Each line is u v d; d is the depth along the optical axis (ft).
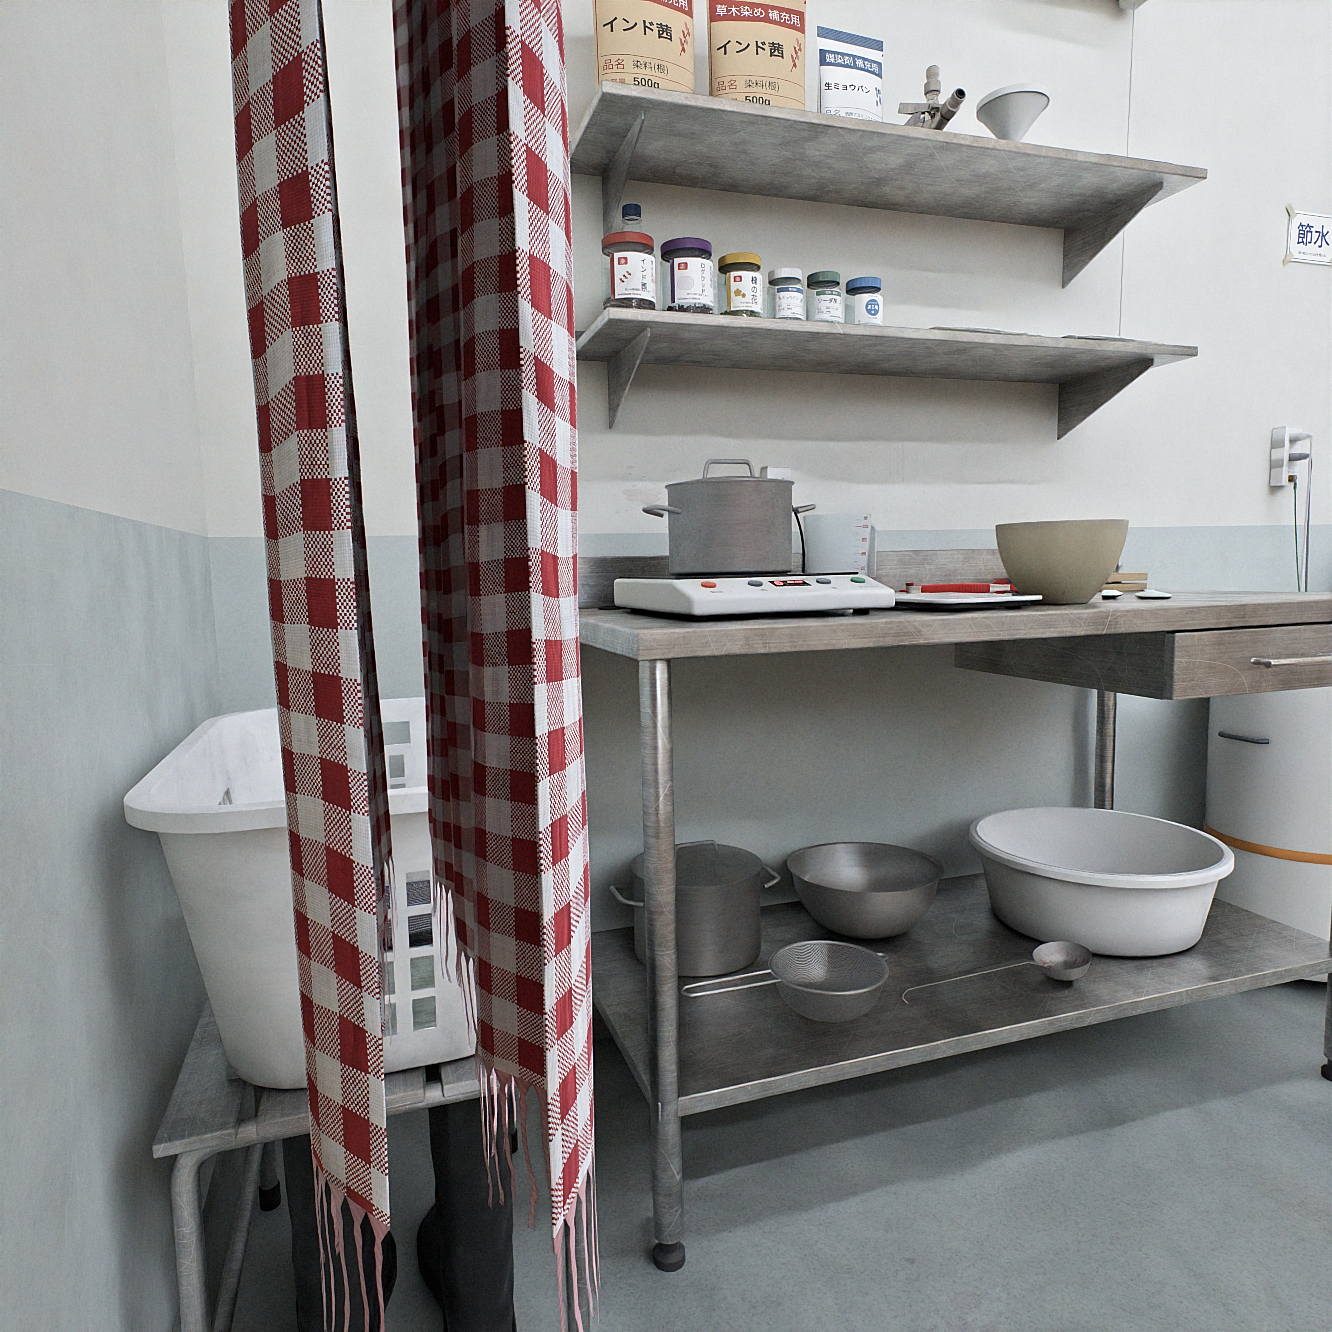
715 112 4.276
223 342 4.449
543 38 0.557
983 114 5.188
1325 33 6.446
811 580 3.936
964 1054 5.195
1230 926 5.158
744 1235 3.840
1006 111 5.084
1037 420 6.017
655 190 5.050
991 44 5.623
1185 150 6.171
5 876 1.842
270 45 0.529
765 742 5.619
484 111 0.706
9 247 2.088
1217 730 6.154
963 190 5.248
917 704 5.946
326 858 0.588
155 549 3.348
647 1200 4.062
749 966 4.766
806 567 5.506
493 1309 3.094
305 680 0.581
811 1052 3.919
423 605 1.528
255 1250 3.831
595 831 5.321
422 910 2.554
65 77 2.627
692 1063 3.854
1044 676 4.867
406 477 4.783
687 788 5.482
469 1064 2.691
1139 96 6.008
